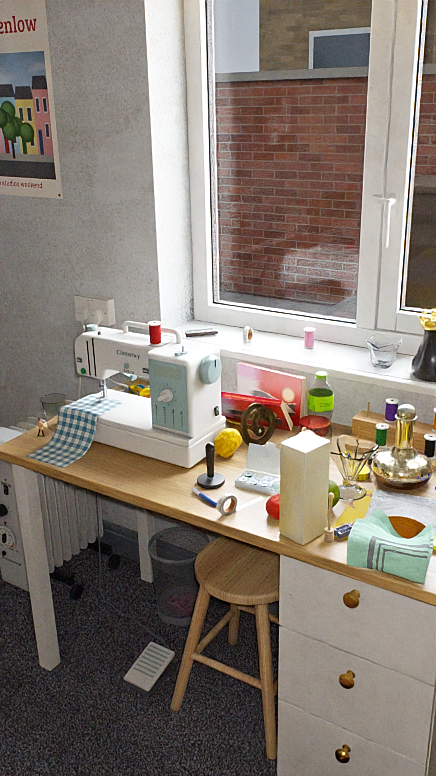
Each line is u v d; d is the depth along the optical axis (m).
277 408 1.877
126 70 2.043
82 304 2.384
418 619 1.394
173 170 2.183
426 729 1.470
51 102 2.223
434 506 1.591
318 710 1.619
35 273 2.506
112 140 2.147
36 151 2.321
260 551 1.959
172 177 2.185
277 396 2.017
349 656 1.519
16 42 2.222
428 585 1.343
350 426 1.995
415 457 1.669
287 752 1.720
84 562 2.691
